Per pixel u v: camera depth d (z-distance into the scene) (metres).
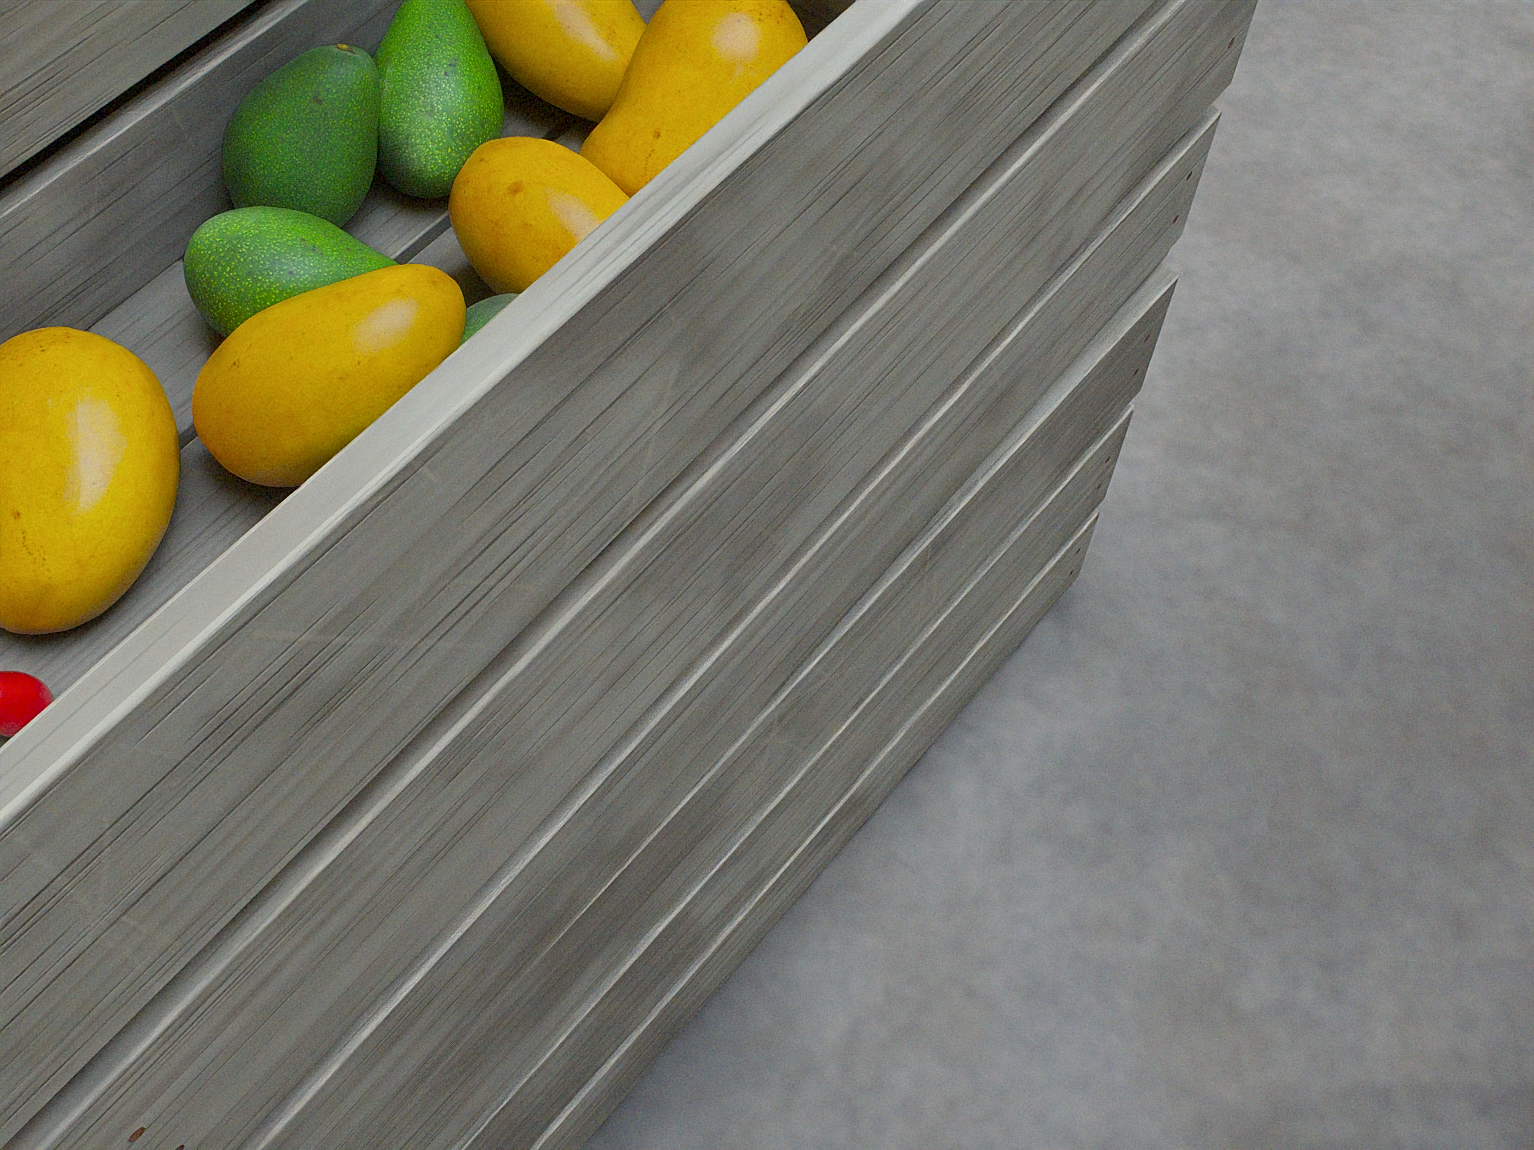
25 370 0.513
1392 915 0.765
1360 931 0.761
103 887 0.260
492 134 0.617
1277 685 0.830
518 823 0.398
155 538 0.529
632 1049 0.667
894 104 0.336
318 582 0.260
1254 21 1.095
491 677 0.344
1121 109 0.465
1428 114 1.046
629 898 0.529
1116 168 0.496
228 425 0.512
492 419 0.276
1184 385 0.933
